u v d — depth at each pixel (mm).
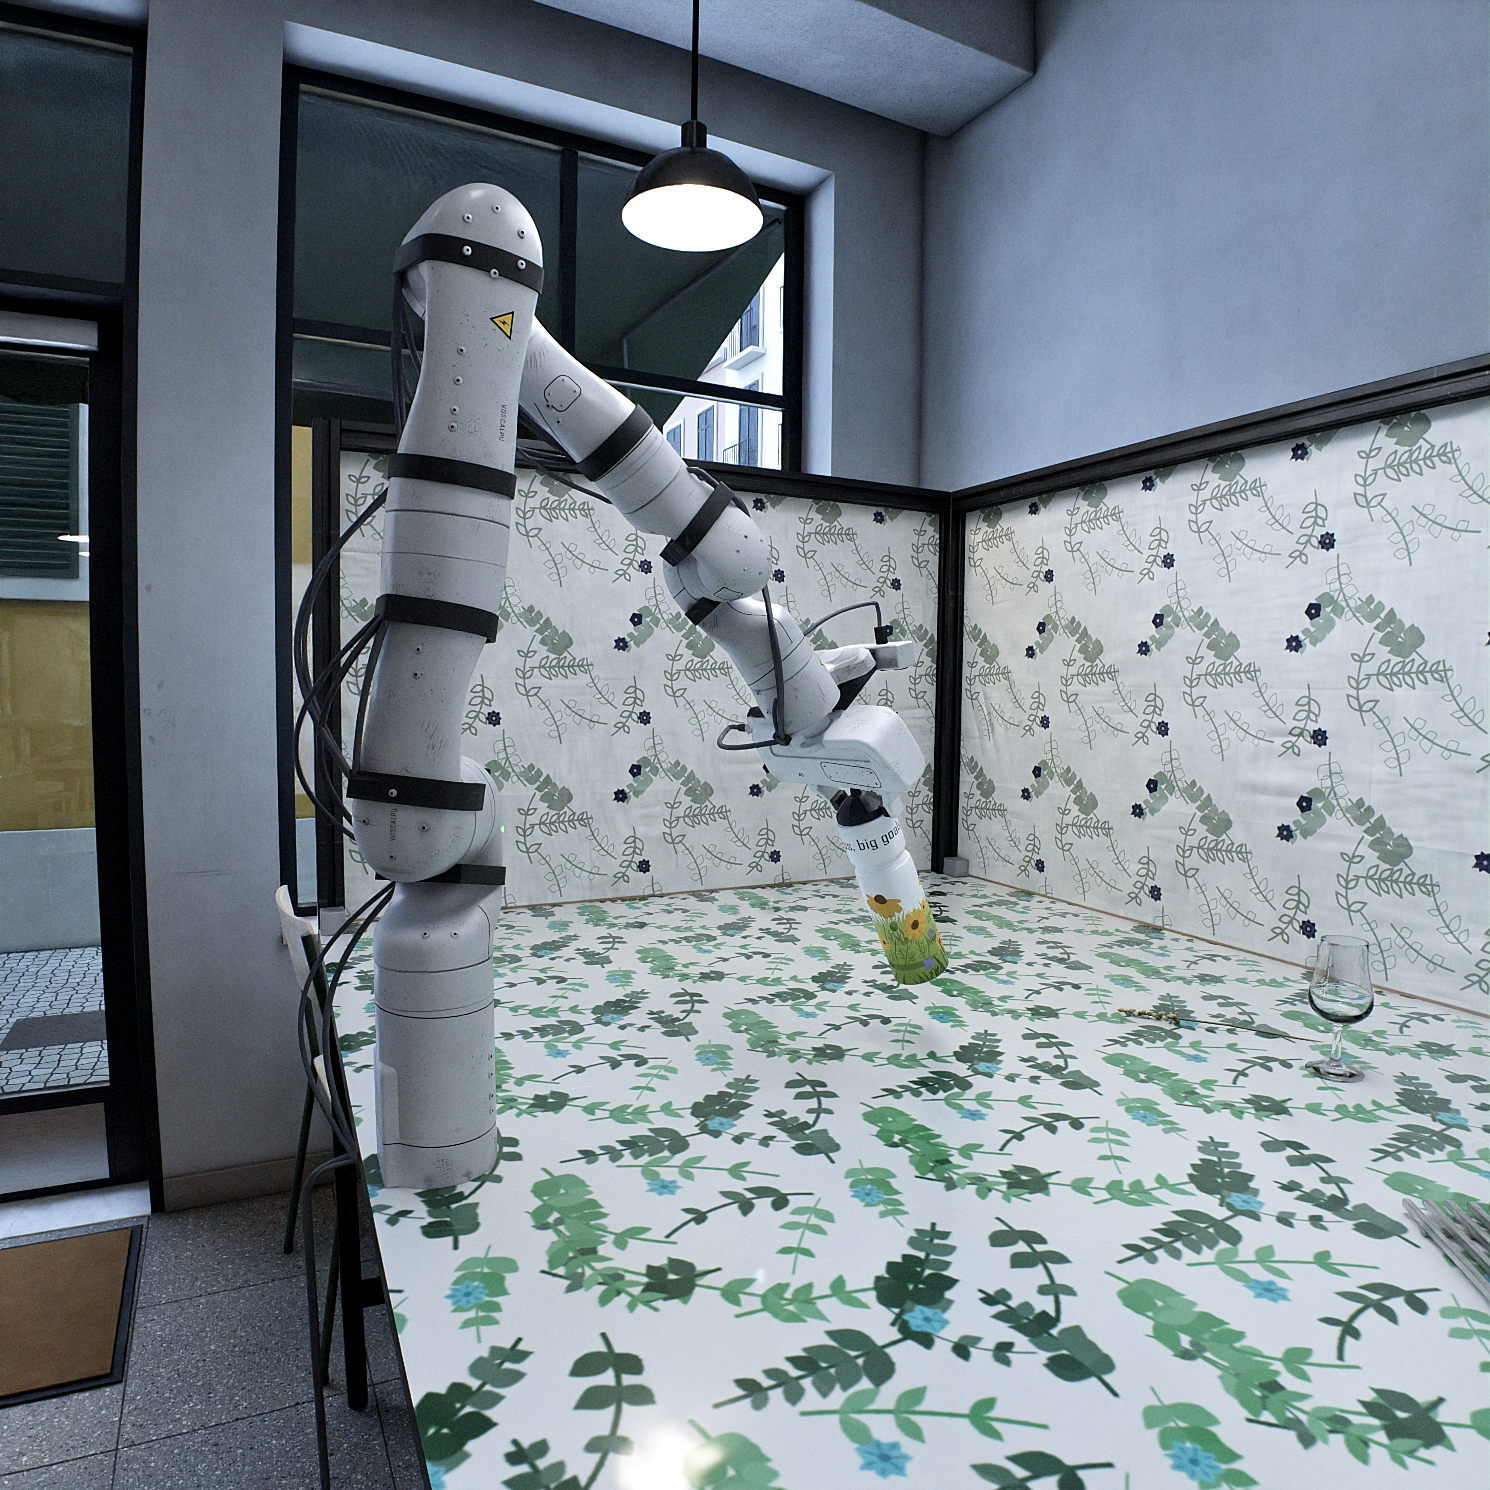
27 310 2008
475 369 676
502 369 689
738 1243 663
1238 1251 648
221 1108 2185
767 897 1783
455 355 669
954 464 2850
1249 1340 553
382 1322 1785
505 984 1241
